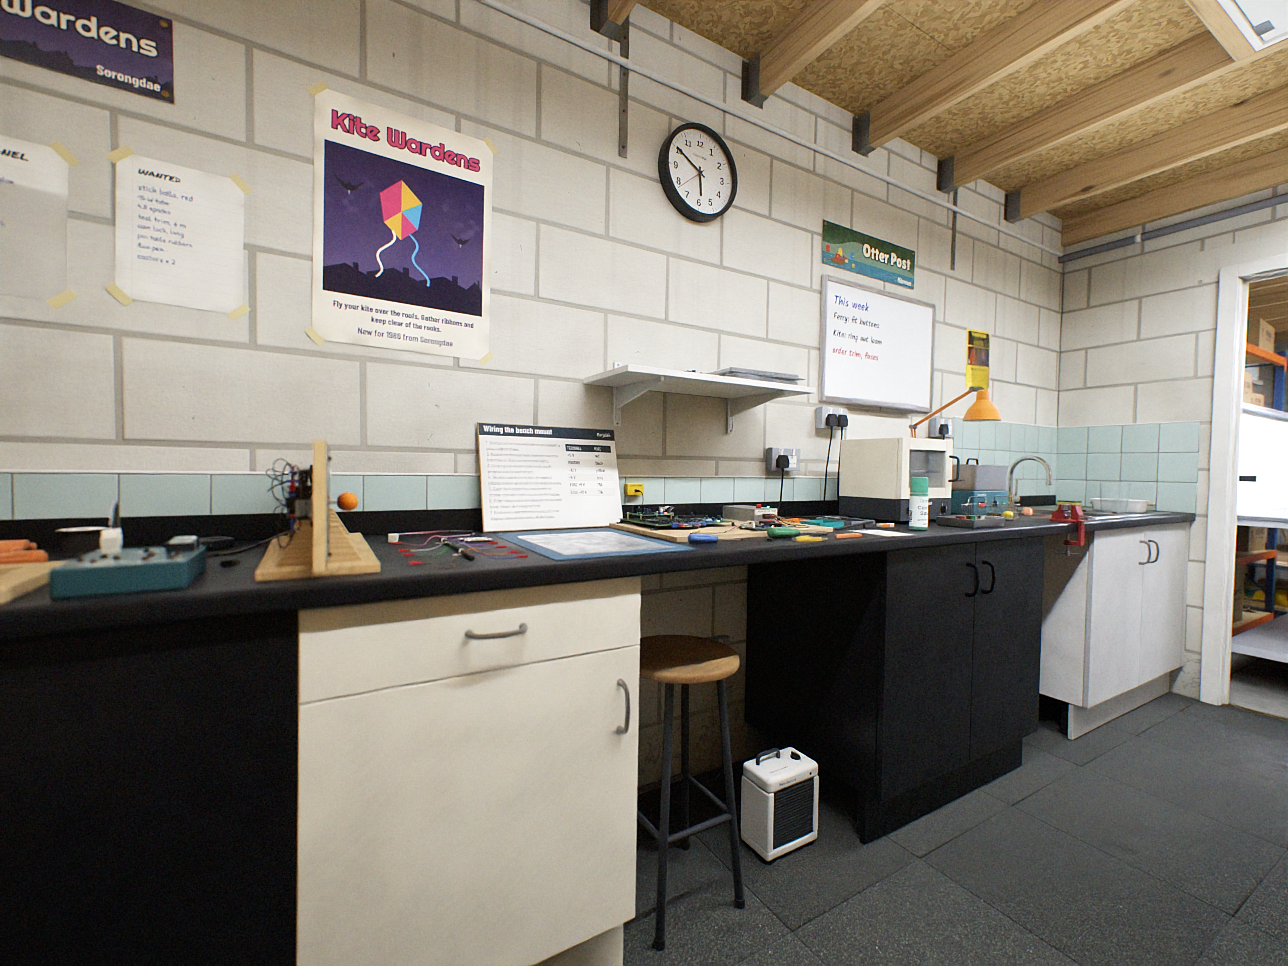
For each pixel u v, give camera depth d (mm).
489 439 1526
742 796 1605
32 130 1080
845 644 1669
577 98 1648
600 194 1697
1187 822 1762
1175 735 2345
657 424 1830
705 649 1439
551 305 1627
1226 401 2633
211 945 792
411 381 1439
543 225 1607
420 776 928
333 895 868
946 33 1842
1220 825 1751
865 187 2316
